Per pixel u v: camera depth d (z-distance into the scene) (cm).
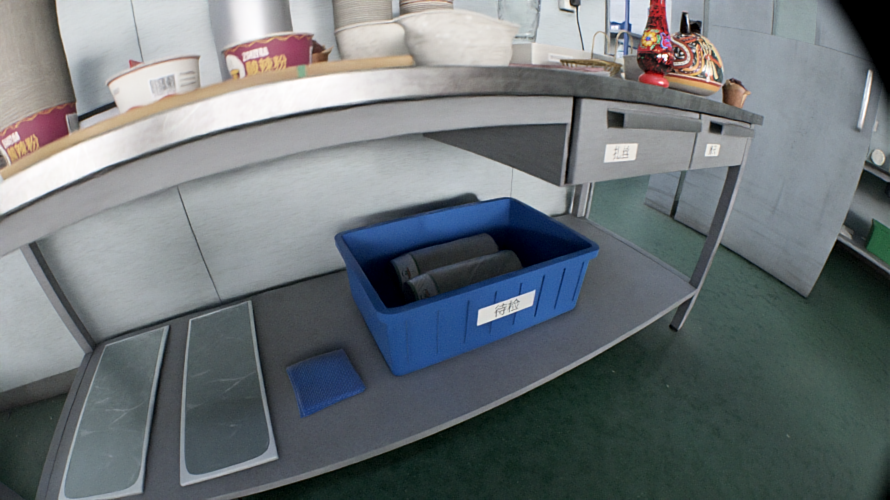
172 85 34.0
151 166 25.5
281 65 38.8
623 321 81.6
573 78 31.9
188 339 90.2
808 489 42.2
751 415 66.9
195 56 35.6
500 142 54.1
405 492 72.0
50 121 28.9
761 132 102.1
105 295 90.6
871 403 47.2
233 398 72.1
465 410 66.6
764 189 111.1
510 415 85.9
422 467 76.9
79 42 52.0
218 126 23.9
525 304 76.6
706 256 82.7
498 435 81.5
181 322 99.0
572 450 74.4
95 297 89.4
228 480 56.7
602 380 90.2
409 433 63.6
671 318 106.5
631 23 261.9
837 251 131.0
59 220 23.8
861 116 46.0
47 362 91.5
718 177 136.6
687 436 69.0
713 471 58.8
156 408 71.2
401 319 63.2
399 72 26.5
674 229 165.1
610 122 39.5
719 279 122.0
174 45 63.8
